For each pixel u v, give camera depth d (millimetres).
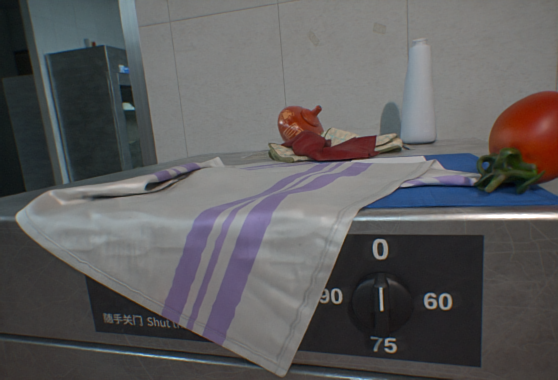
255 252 258
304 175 342
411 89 681
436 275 232
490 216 218
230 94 981
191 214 272
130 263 284
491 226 218
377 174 347
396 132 892
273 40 923
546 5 764
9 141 5144
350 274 247
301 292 254
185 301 279
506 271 221
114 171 3655
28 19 3486
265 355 271
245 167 530
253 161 625
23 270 326
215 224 264
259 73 949
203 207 280
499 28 794
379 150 580
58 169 3755
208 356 300
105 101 3519
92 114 3587
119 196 356
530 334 225
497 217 217
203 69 986
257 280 261
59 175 3768
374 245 239
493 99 824
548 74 788
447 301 234
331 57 895
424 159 452
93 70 3484
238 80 967
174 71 1009
